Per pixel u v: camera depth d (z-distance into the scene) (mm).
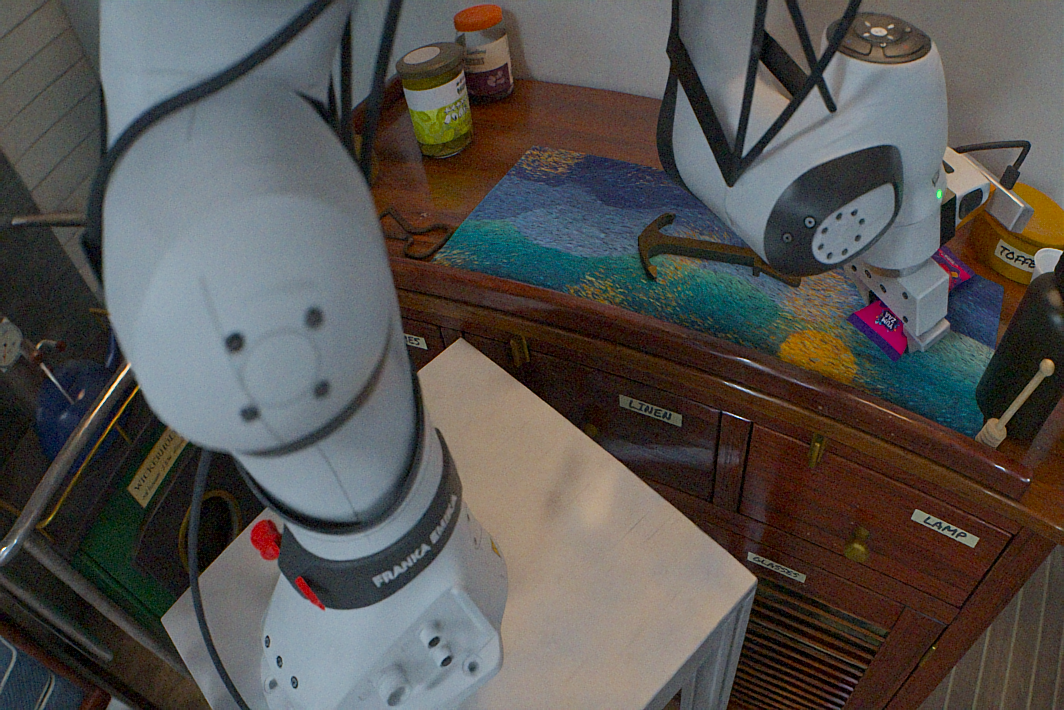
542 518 560
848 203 366
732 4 326
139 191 155
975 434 567
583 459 580
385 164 721
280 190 161
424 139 691
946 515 618
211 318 164
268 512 568
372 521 347
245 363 179
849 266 564
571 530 556
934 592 724
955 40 555
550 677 515
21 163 843
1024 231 593
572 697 510
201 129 158
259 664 519
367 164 239
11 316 982
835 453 619
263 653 514
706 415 650
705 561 547
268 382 188
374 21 747
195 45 171
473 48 688
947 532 636
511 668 517
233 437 203
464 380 613
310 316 182
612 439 742
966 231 673
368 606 415
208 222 152
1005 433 538
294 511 343
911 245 448
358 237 185
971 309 624
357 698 456
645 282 625
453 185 695
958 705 1404
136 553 887
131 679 1412
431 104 646
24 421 1118
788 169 358
